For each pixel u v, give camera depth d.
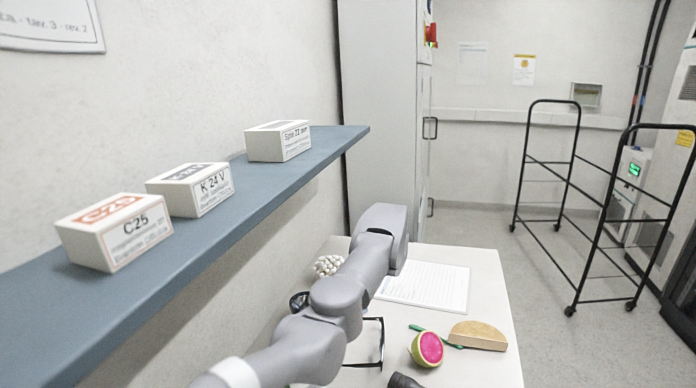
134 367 0.406
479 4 2.603
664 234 1.533
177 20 0.441
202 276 0.558
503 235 2.887
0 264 0.253
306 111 0.948
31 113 0.269
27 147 0.268
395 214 0.535
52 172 0.294
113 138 0.366
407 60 1.055
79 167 0.325
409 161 1.203
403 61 1.060
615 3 2.269
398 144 1.187
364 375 0.639
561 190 3.077
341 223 1.373
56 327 0.188
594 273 2.228
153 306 0.231
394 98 1.121
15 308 0.206
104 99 0.346
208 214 0.369
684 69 1.695
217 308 0.602
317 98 1.020
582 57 2.529
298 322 0.336
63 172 0.306
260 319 0.766
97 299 0.219
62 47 0.286
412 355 0.644
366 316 0.808
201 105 0.523
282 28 0.759
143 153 0.417
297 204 0.938
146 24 0.388
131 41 0.370
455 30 2.757
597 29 2.394
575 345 1.626
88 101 0.326
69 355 0.166
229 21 0.562
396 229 0.510
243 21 0.604
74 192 0.321
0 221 0.252
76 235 0.245
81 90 0.316
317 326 0.328
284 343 0.294
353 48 1.085
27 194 0.271
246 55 0.631
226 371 0.213
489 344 0.666
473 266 0.987
